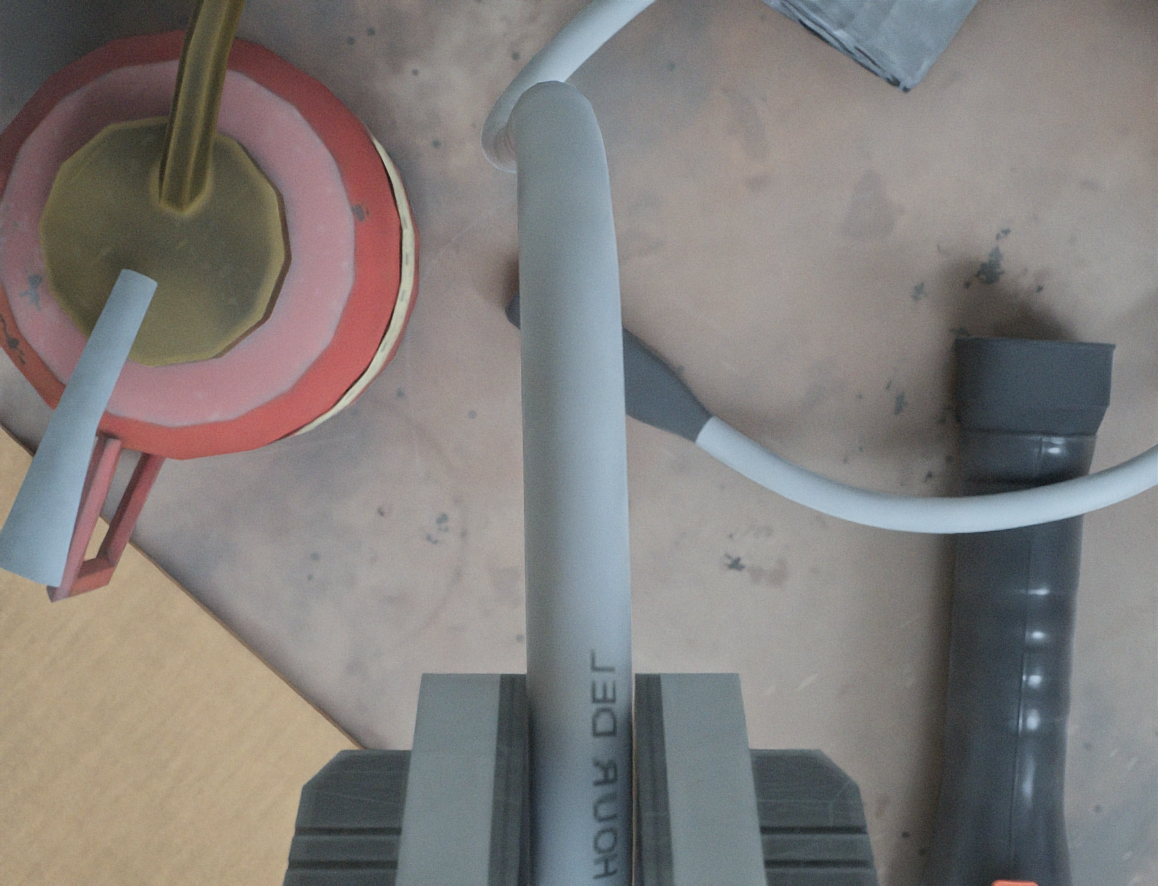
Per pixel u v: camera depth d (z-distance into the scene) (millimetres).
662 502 545
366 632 549
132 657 544
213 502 545
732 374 542
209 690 545
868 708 551
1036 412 510
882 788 553
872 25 516
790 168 537
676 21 533
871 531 546
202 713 546
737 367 542
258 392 454
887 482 545
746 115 535
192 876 550
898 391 543
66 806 548
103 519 542
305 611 548
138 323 426
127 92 447
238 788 548
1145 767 553
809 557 547
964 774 527
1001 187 538
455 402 543
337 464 544
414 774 158
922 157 537
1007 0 533
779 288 540
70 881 550
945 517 513
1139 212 538
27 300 451
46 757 547
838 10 514
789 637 549
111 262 434
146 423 456
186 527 546
